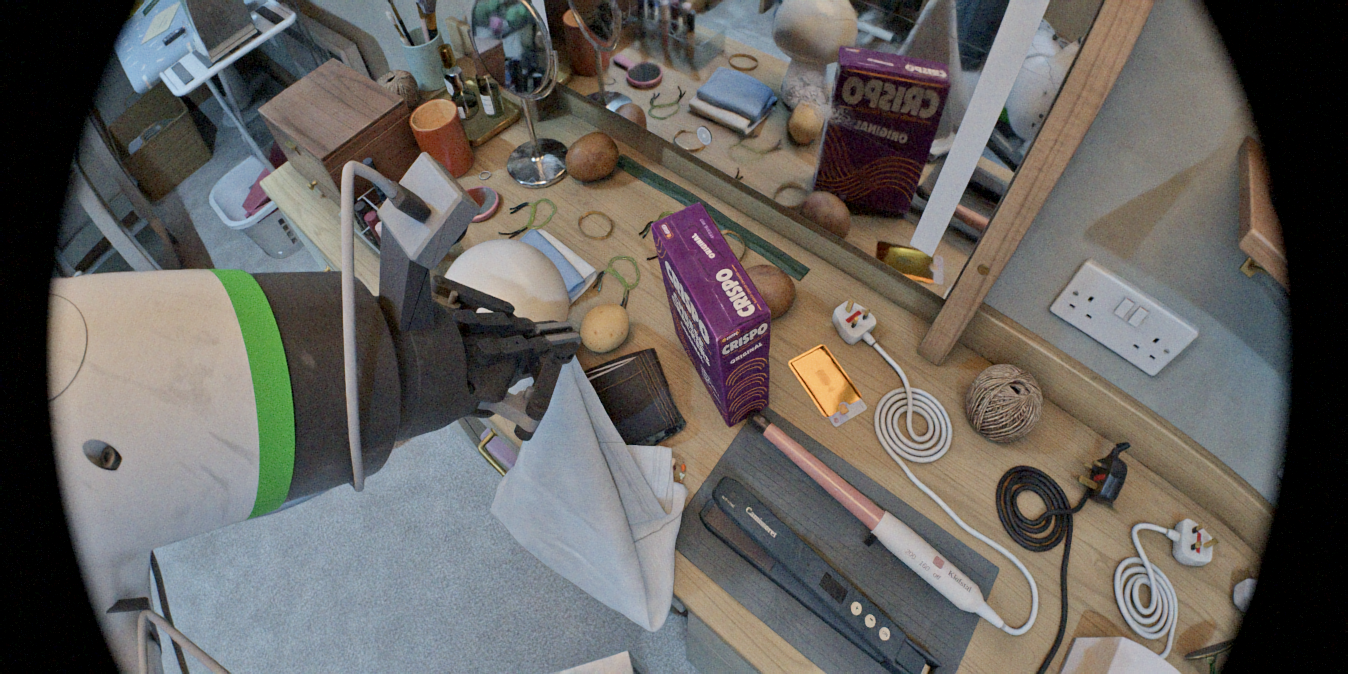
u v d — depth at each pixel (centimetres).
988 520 63.2
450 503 144.1
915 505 64.5
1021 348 69.0
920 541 58.7
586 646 125.9
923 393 71.5
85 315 15.1
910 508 64.1
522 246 62.1
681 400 72.4
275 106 88.7
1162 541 60.5
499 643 126.4
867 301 80.0
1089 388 65.1
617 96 84.6
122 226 129.9
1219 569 57.8
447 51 98.4
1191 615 55.5
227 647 124.1
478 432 125.9
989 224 56.8
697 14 64.7
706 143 78.0
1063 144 45.4
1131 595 57.6
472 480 147.3
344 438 23.0
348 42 153.7
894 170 60.6
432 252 24.2
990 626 57.2
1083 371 65.2
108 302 16.1
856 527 63.2
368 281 84.3
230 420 18.5
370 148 86.7
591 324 71.9
